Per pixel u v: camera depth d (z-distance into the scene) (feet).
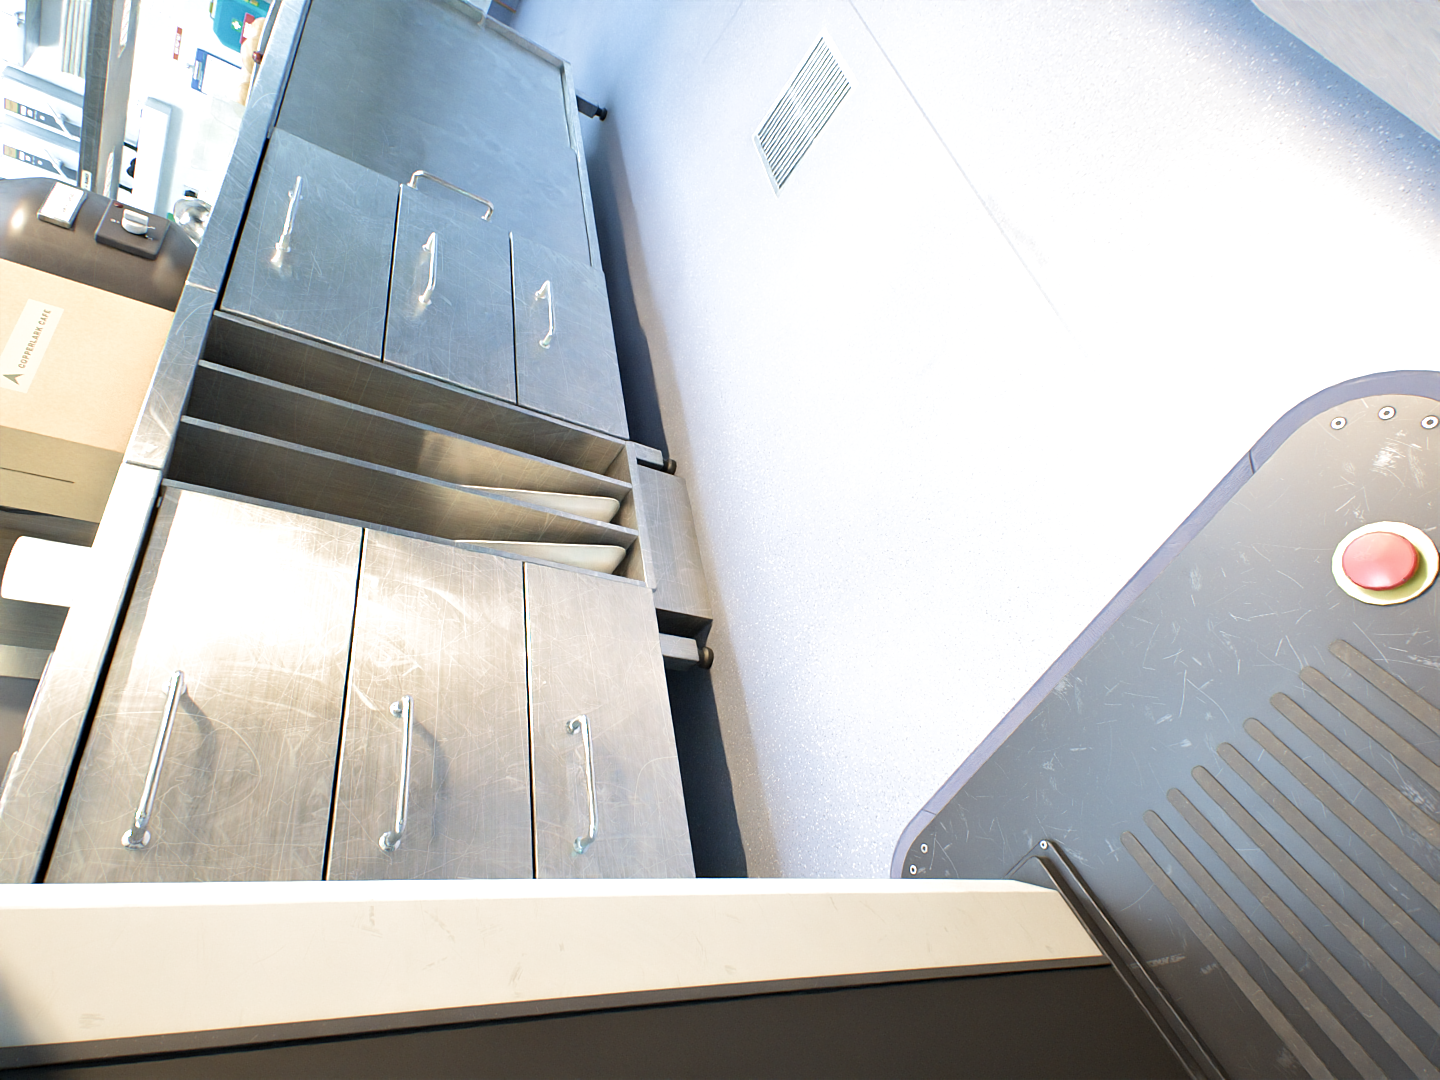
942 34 4.313
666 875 3.498
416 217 5.305
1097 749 1.883
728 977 1.224
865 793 3.577
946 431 3.651
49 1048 0.788
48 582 3.197
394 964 1.007
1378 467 1.560
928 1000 1.378
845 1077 1.184
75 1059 0.791
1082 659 1.960
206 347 4.098
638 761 3.760
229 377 3.824
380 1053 0.922
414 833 3.029
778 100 5.645
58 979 0.839
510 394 4.786
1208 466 2.671
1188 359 2.807
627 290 7.181
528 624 3.875
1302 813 1.536
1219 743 1.678
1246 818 1.607
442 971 1.028
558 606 4.039
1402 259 2.357
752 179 5.704
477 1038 0.984
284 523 3.484
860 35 4.965
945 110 4.154
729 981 1.219
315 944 0.983
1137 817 1.779
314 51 5.955
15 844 2.340
